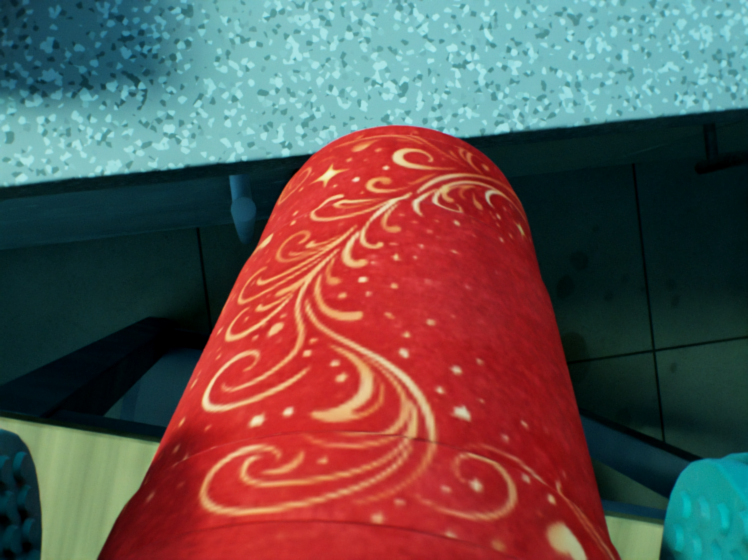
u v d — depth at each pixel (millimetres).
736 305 1304
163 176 311
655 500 1292
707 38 319
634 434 852
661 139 829
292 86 298
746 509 75
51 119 287
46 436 392
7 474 84
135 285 1178
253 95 296
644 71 316
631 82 316
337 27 300
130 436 402
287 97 298
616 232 1274
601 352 1275
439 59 305
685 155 1089
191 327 1190
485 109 308
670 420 1293
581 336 1270
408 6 303
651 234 1282
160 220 927
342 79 301
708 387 1300
